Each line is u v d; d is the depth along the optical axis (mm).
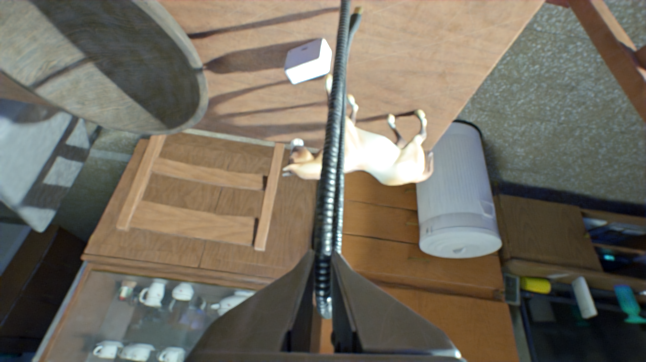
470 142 1506
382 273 1522
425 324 78
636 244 2043
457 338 1414
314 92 464
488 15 343
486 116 1519
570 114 1459
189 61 349
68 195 2845
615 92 1336
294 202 1677
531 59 1236
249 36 394
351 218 1635
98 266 1463
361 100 469
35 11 370
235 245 1522
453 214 1323
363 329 75
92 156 2210
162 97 457
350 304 88
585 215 1924
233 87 471
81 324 1461
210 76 457
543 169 1836
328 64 384
